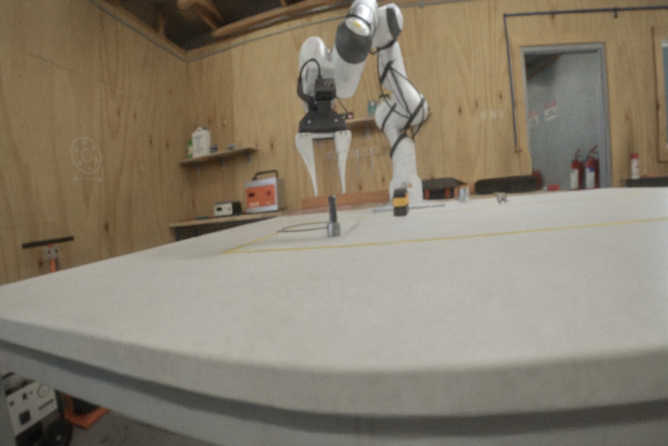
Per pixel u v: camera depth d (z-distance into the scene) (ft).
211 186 10.139
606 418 0.336
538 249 0.862
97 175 6.239
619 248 0.720
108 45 6.506
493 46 7.916
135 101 7.533
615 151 7.272
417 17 8.323
